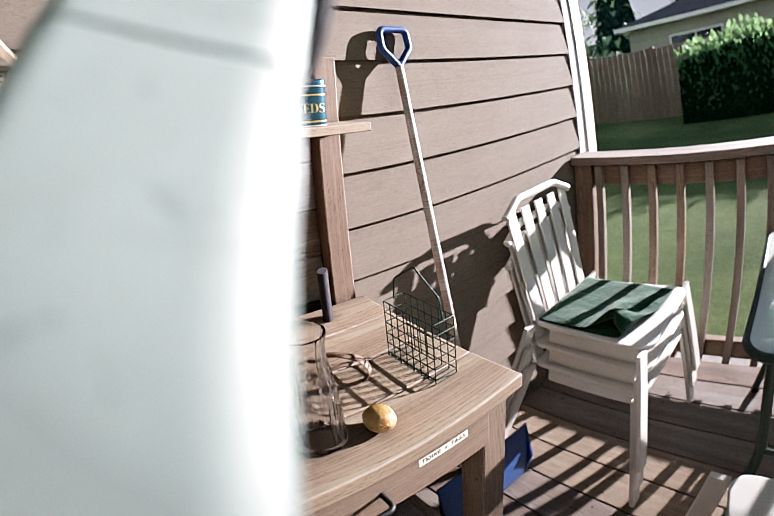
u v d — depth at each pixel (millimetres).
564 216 1329
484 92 1392
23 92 58
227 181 64
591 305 1016
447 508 533
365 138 1067
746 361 851
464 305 1110
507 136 1412
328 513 244
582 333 878
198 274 50
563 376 894
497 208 1302
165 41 81
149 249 50
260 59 87
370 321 718
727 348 867
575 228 1578
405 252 1038
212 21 90
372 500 279
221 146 69
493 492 383
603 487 558
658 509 414
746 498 232
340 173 917
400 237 1047
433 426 376
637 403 613
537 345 1017
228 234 57
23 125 54
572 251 1264
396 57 1192
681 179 1239
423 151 1167
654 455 609
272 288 56
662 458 584
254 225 61
